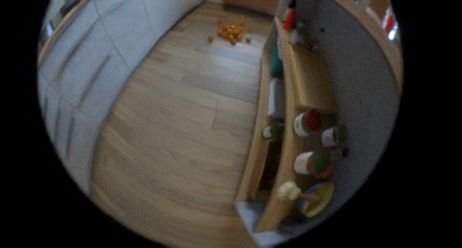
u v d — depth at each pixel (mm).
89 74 434
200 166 581
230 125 782
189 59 1147
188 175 528
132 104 792
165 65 1081
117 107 743
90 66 437
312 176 185
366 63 183
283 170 228
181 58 1150
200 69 1079
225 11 1920
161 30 1202
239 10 2005
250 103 899
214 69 1089
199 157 622
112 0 459
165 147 634
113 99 756
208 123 782
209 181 514
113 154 471
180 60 1132
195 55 1186
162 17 1134
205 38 1373
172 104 847
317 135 289
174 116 789
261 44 1383
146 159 543
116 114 701
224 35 1358
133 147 575
